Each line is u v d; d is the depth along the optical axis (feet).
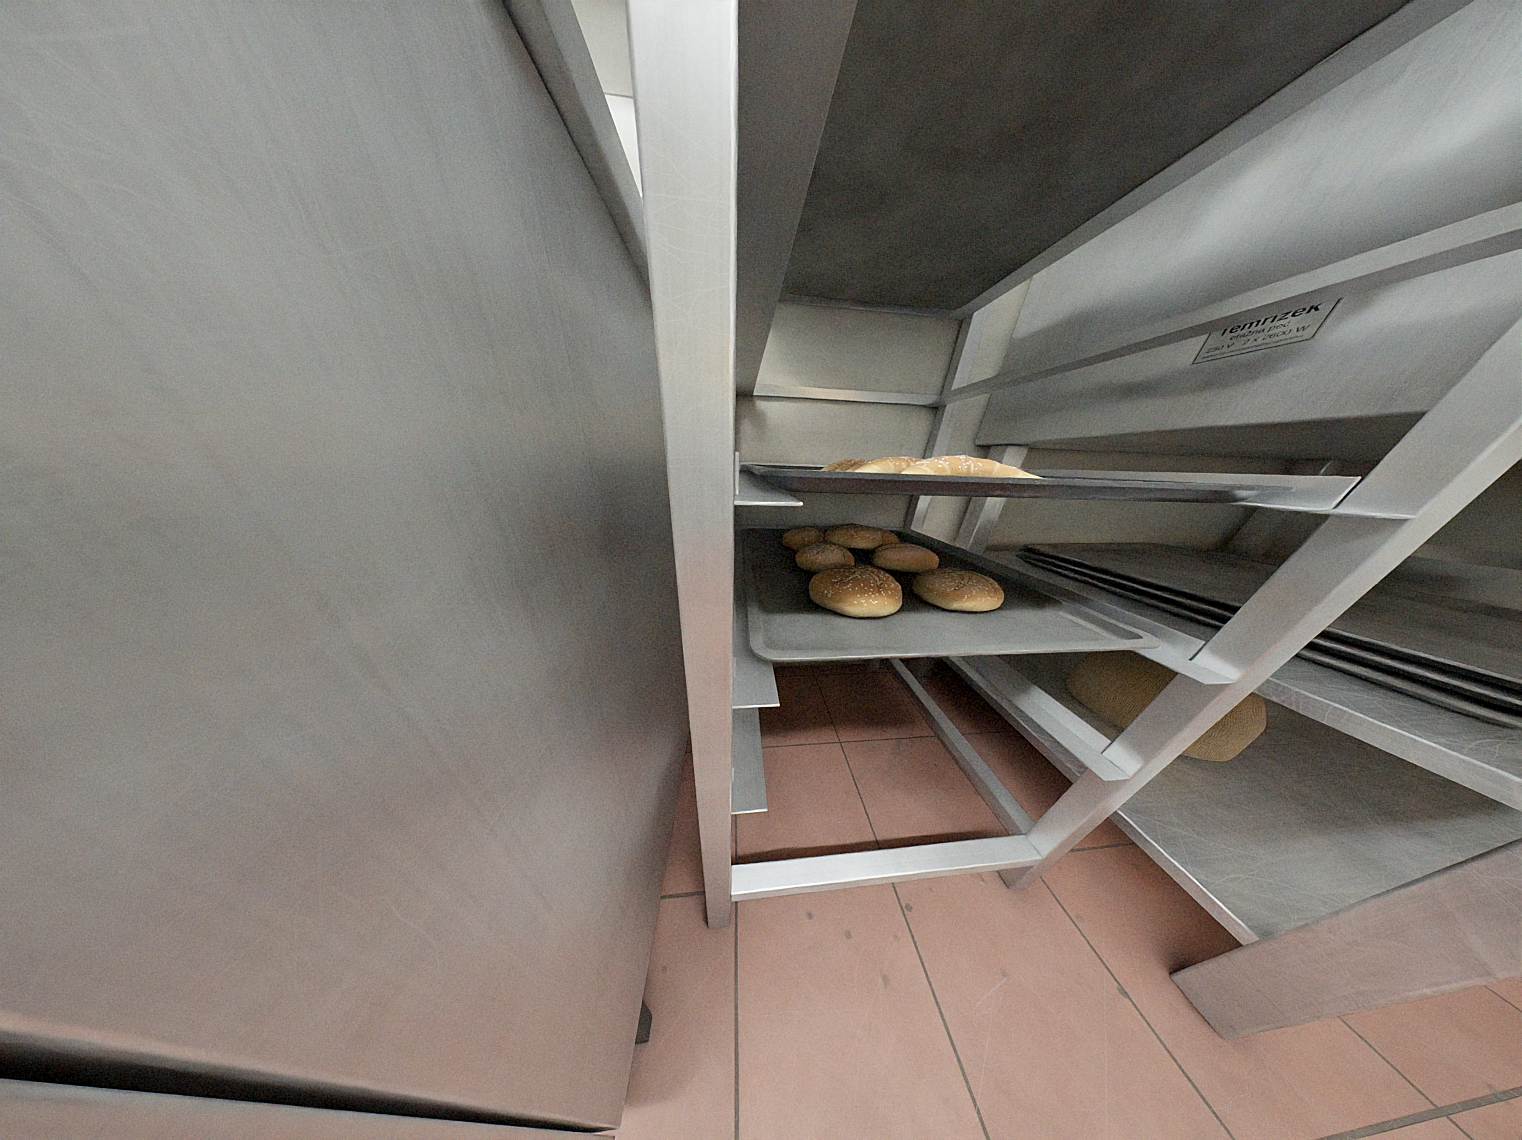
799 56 0.269
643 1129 0.798
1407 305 0.671
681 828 1.453
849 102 0.655
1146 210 1.102
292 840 0.169
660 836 1.044
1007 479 0.519
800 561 1.282
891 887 1.275
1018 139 0.715
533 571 0.369
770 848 1.389
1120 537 2.341
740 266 0.561
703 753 0.639
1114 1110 0.843
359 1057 0.200
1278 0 0.495
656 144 0.250
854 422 1.772
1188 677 0.721
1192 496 0.610
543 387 0.384
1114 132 0.694
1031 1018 0.981
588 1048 0.526
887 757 1.846
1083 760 0.941
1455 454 0.495
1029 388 1.534
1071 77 0.600
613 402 0.605
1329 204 0.761
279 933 0.164
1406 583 1.379
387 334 0.212
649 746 0.893
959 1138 0.801
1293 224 0.810
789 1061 0.896
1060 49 0.561
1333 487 0.592
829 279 1.281
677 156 0.254
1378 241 0.702
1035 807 1.599
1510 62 0.584
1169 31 0.534
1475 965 0.631
